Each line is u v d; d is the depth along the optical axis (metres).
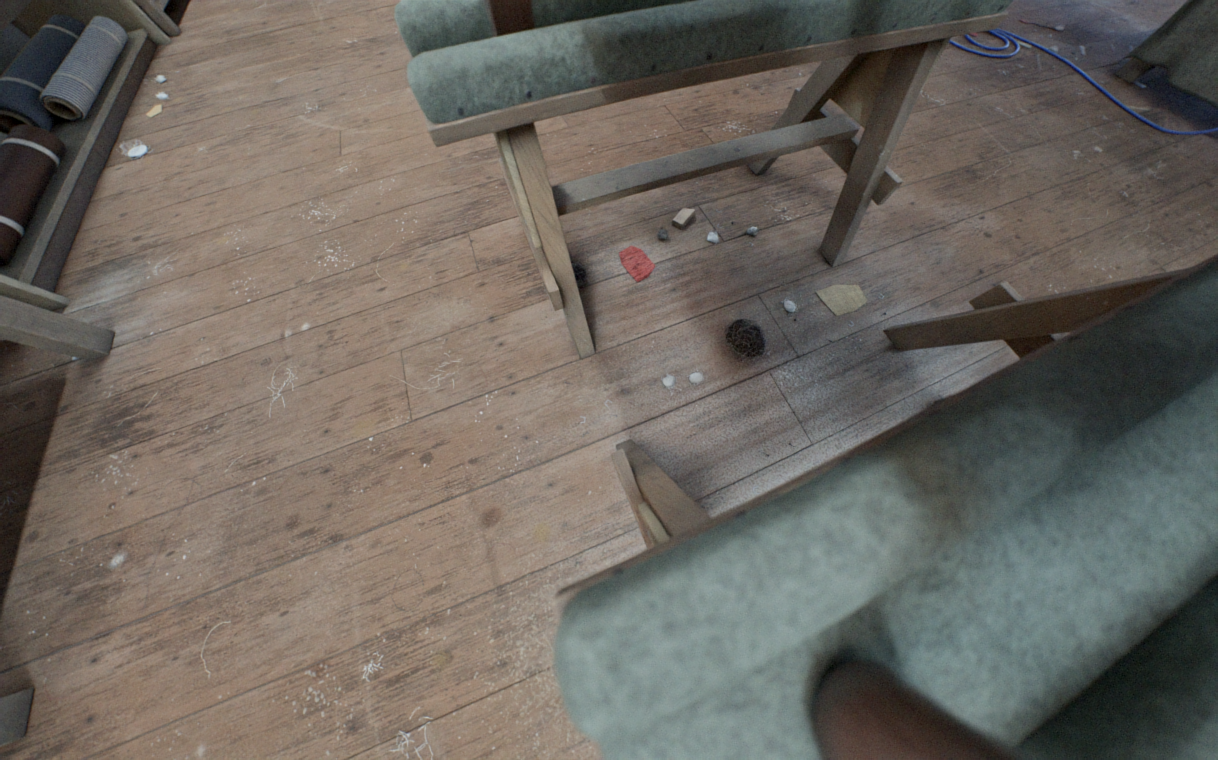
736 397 0.674
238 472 0.608
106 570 0.537
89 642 0.494
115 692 0.470
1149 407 0.160
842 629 0.155
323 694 0.477
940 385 0.686
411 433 0.642
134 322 0.743
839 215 0.735
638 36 0.321
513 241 0.837
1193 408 0.200
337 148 0.997
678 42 0.337
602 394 0.677
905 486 0.144
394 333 0.732
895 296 0.776
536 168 0.413
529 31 0.303
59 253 0.814
